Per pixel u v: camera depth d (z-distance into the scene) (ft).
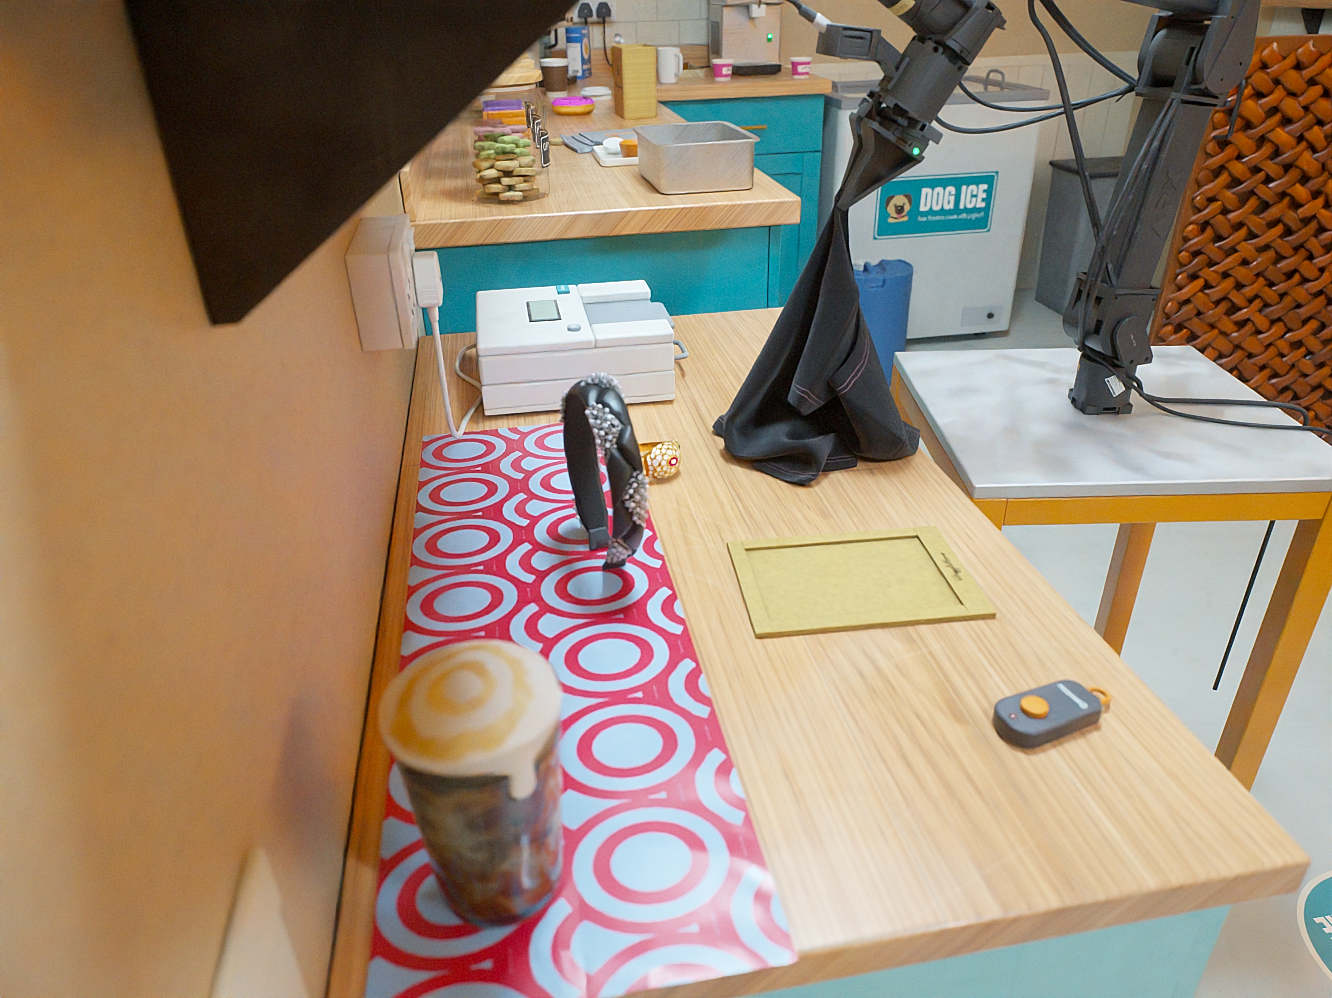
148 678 1.002
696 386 3.742
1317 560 3.199
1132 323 3.264
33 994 0.729
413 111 1.247
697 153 4.645
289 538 1.649
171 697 1.058
